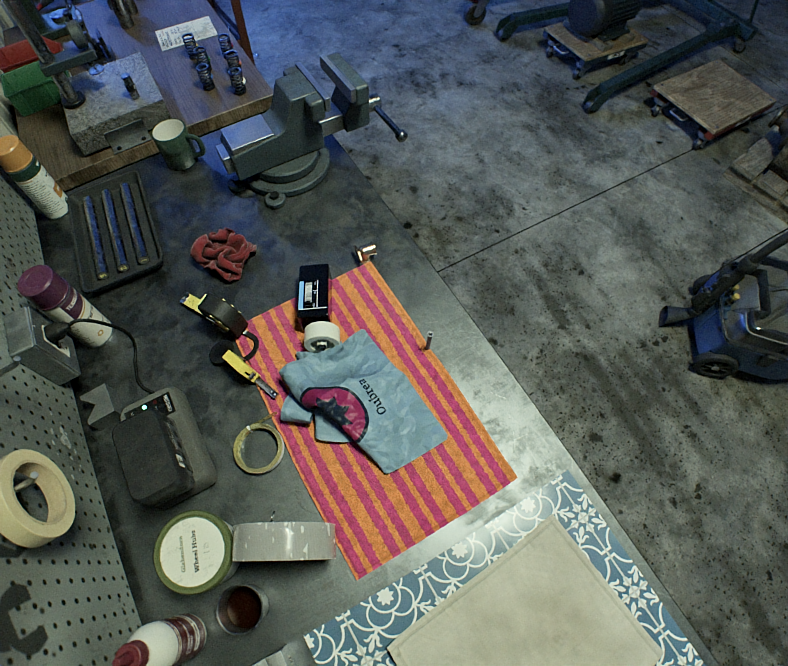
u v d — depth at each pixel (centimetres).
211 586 60.3
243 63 128.0
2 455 52.4
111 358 84.8
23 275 69.9
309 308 83.2
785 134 209.7
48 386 71.4
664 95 239.3
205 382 82.9
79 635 49.2
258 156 96.1
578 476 75.6
